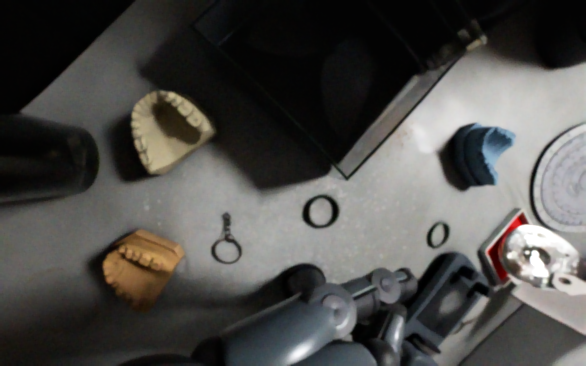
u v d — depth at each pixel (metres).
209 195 0.174
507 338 0.228
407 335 0.196
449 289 0.194
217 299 0.186
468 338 0.237
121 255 0.144
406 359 0.172
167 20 0.150
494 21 0.170
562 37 0.182
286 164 0.178
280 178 0.179
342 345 0.064
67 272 0.166
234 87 0.165
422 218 0.200
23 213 0.155
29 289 0.164
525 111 0.202
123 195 0.165
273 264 0.187
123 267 0.152
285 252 0.187
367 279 0.092
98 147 0.157
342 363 0.055
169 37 0.153
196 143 0.152
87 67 0.147
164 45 0.153
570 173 0.215
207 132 0.145
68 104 0.149
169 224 0.173
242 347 0.055
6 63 0.790
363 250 0.196
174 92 0.149
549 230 0.229
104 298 0.173
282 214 0.183
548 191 0.215
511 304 0.239
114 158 0.160
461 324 0.231
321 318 0.069
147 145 0.137
